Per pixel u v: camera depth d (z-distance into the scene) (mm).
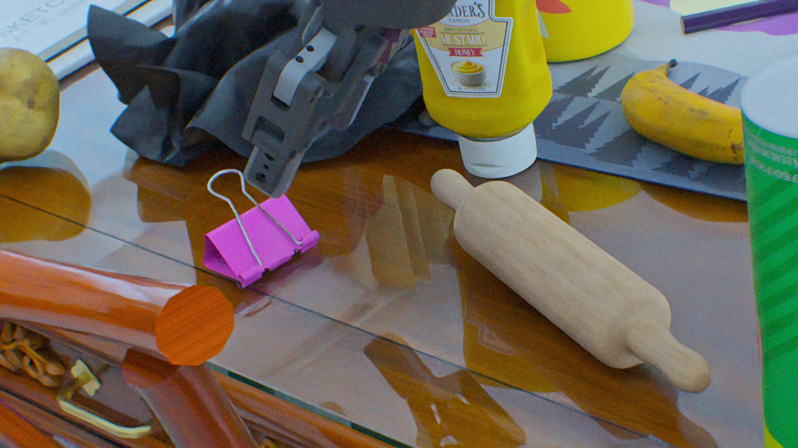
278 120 816
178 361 552
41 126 1081
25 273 604
